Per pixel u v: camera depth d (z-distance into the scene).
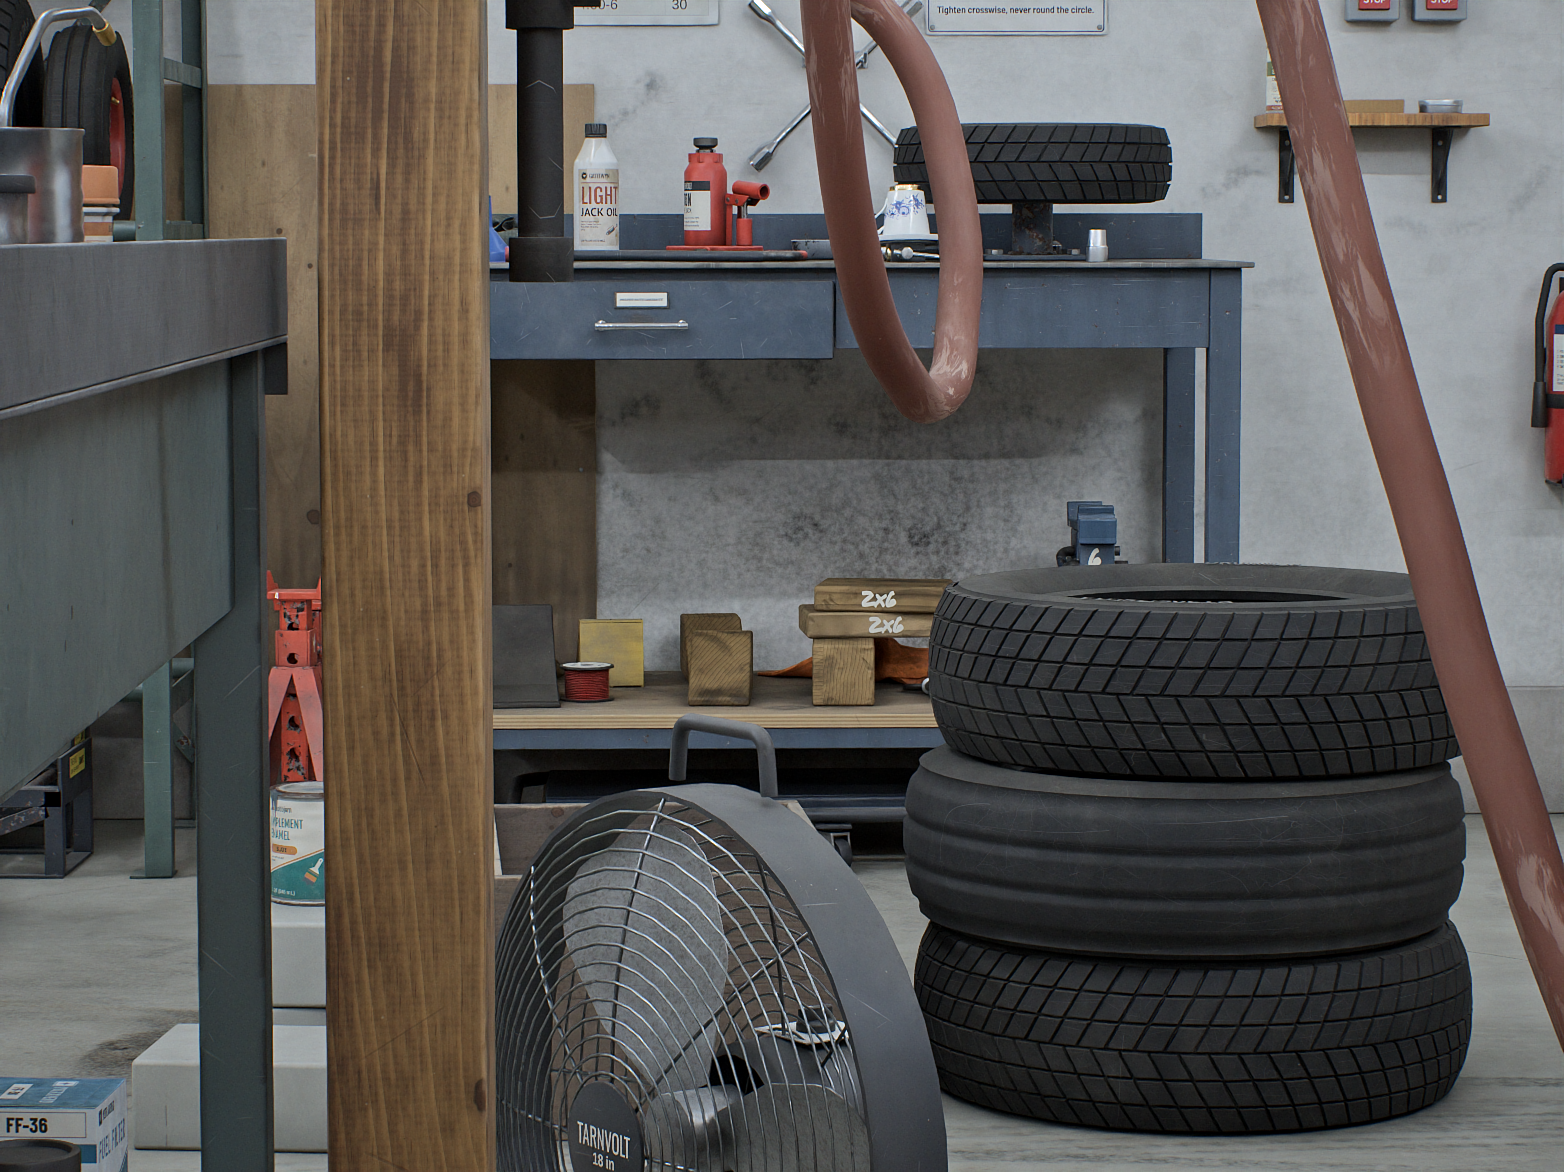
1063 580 4.479
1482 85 6.248
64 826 5.727
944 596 4.310
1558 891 1.480
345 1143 2.226
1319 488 6.298
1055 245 6.081
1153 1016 4.069
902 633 5.860
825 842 2.692
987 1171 3.940
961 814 4.156
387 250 2.184
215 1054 2.266
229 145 6.210
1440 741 4.150
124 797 6.280
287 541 6.265
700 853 2.798
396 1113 2.225
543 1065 2.984
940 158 2.198
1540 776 6.319
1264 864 4.029
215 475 2.153
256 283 2.119
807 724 5.690
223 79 6.210
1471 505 6.305
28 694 1.554
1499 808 1.493
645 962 2.824
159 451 1.931
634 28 6.215
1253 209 6.258
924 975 4.288
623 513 6.281
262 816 2.256
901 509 6.288
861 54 6.192
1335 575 4.474
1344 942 4.087
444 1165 2.228
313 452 6.254
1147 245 6.209
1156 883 4.031
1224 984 4.062
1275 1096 4.070
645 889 2.828
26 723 1.550
